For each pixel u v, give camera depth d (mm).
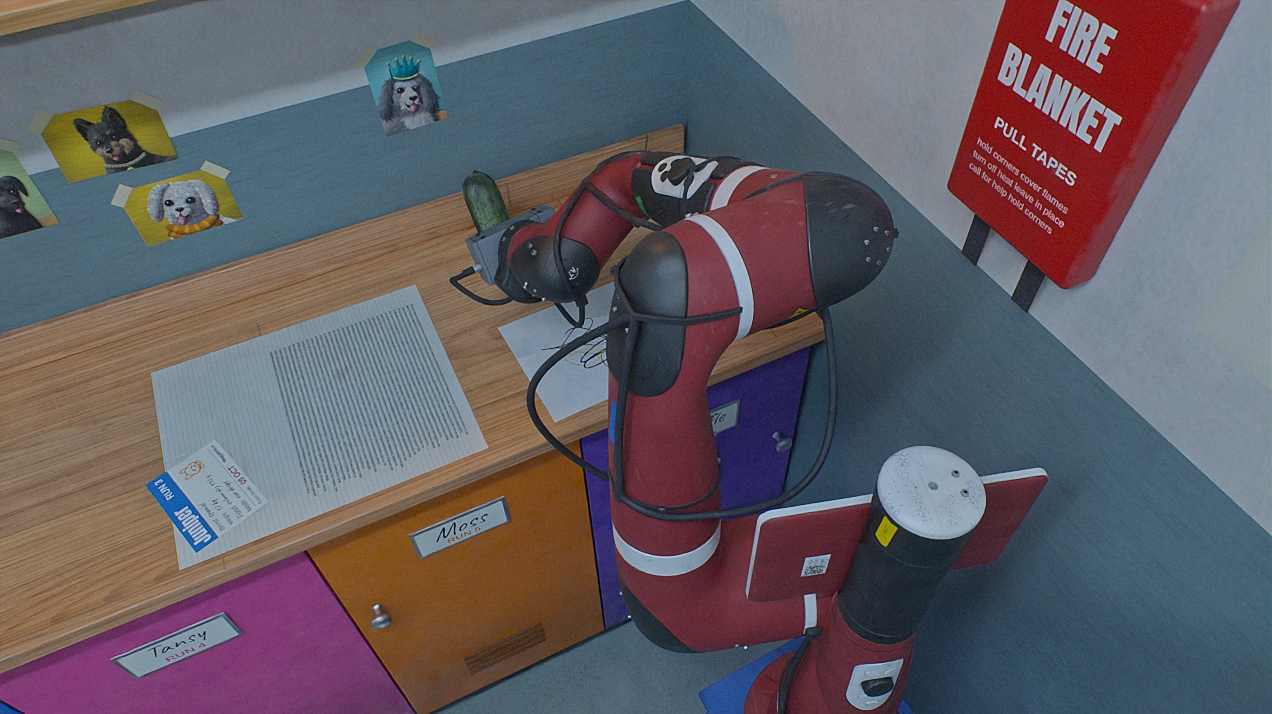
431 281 1410
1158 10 635
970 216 961
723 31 1325
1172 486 833
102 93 1100
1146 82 664
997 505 742
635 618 889
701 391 666
